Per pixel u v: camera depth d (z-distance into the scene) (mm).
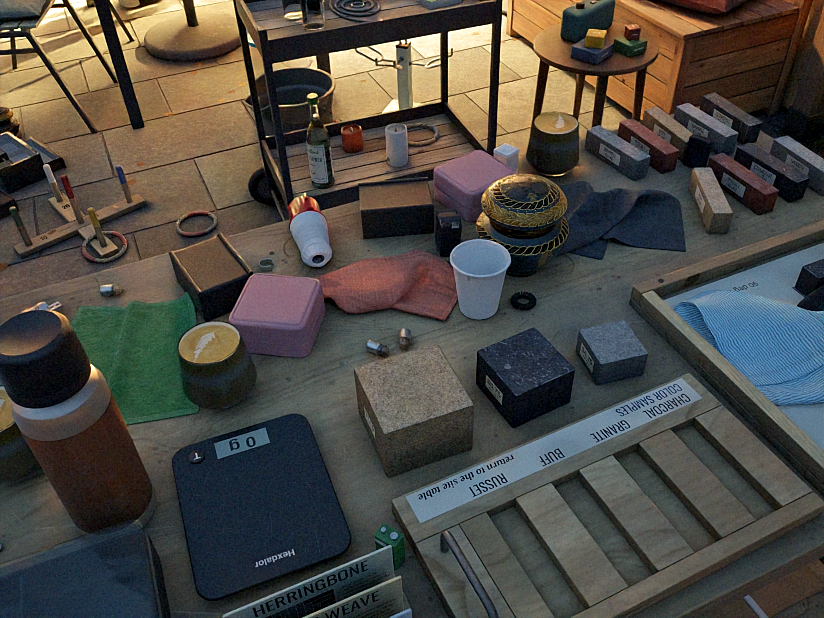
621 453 857
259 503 822
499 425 914
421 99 3351
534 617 714
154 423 931
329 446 898
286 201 2298
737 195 1238
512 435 902
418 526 788
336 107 3319
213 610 753
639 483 837
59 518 836
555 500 807
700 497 804
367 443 899
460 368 984
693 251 1148
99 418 710
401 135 2421
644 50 2563
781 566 774
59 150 3115
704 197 1192
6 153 2823
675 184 1282
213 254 1093
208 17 3946
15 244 2647
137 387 973
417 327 1043
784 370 939
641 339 1014
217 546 785
